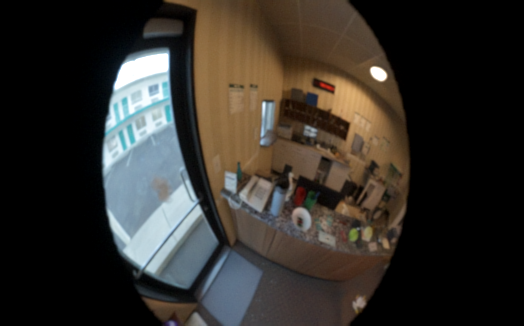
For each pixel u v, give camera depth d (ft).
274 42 3.501
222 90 1.858
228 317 1.777
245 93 2.696
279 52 4.494
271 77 4.287
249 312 2.070
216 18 0.926
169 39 0.593
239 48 1.821
